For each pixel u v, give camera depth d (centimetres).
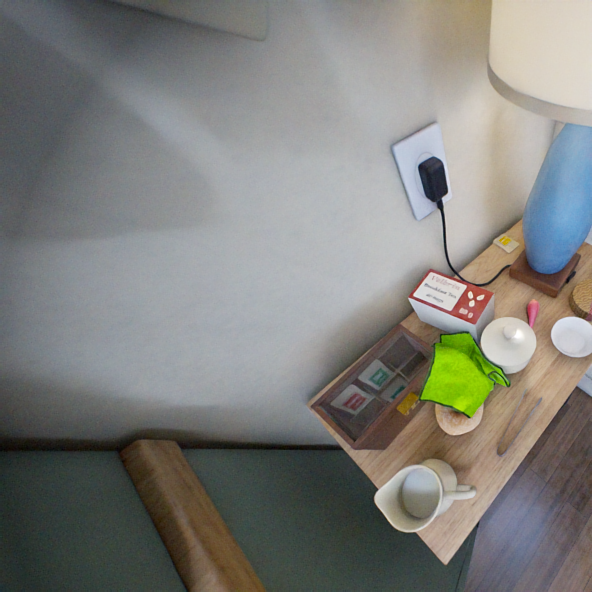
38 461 17.1
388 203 28.4
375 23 18.8
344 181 23.6
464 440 33.2
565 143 25.8
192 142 15.6
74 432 19.5
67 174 13.2
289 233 22.6
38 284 14.5
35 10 10.6
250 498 26.6
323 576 25.4
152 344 19.9
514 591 86.8
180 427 25.5
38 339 15.6
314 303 28.7
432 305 34.4
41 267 14.2
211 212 18.1
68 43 11.4
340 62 18.6
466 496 22.3
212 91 15.1
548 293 42.9
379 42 19.6
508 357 31.0
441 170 28.1
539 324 40.9
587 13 14.0
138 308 18.2
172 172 15.7
